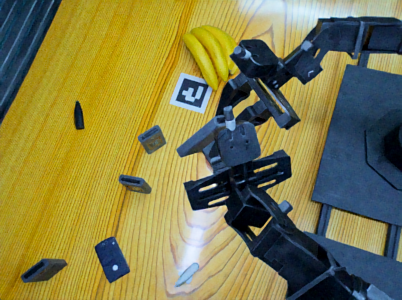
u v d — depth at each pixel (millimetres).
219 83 1048
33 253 941
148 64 1076
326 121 1000
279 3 1109
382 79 996
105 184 981
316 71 549
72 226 955
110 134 1021
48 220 963
